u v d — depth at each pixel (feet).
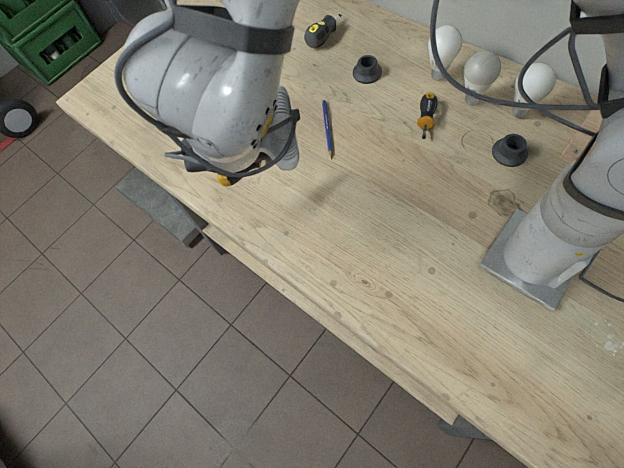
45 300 5.587
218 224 2.379
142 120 2.795
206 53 0.834
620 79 1.214
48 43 7.025
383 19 2.946
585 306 1.952
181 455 4.569
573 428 1.747
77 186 6.365
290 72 2.827
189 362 5.004
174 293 5.415
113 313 5.392
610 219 1.363
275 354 4.927
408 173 2.378
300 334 4.995
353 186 2.383
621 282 1.980
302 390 4.717
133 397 4.901
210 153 1.185
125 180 5.977
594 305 1.949
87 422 4.838
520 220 2.128
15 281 5.768
